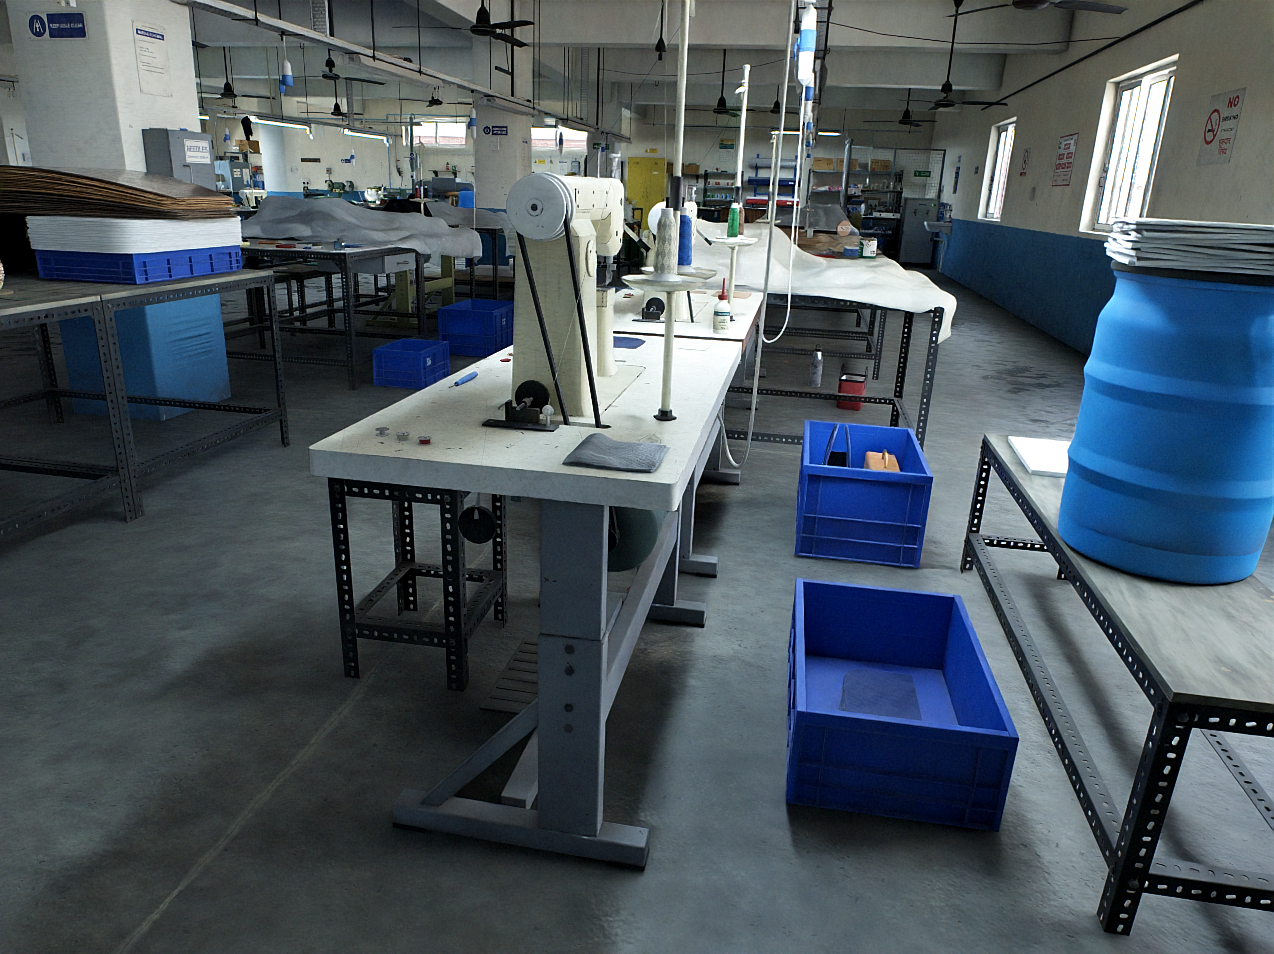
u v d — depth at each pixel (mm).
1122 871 1367
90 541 2754
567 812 1502
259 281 3501
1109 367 1635
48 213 3015
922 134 17333
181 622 2279
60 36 3614
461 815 1549
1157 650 1378
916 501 2725
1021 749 1882
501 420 1407
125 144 3733
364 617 2034
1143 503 1608
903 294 3369
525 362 1455
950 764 1604
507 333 6131
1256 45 4640
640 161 18091
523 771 1644
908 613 2128
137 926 1349
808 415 4697
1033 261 8846
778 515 3212
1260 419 1503
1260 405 1487
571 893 1452
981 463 2645
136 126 3784
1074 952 1368
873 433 3251
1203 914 1449
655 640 2286
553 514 1329
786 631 2359
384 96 15795
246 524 2939
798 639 1866
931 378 3463
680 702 2012
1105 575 1654
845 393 4830
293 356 4878
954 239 13676
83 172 3006
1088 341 6950
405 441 1287
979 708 1773
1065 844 1603
